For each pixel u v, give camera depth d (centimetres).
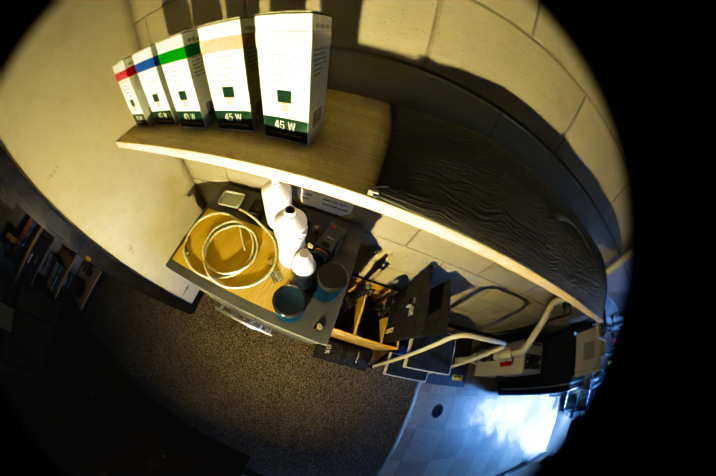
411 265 82.7
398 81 30.9
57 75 15.3
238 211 77.3
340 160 23.6
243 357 120.7
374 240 79.9
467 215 17.6
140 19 25.6
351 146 25.3
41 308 84.3
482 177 17.1
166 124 30.9
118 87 38.3
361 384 109.7
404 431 85.2
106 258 57.5
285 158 23.6
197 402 99.6
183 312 135.3
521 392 55.2
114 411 53.0
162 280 96.9
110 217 56.9
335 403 103.3
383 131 28.3
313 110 21.6
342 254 67.7
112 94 37.7
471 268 65.0
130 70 20.6
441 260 70.6
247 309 57.9
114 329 120.0
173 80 21.2
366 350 118.1
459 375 102.2
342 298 59.8
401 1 16.0
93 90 30.2
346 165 23.1
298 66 16.2
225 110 24.6
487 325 98.9
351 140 26.2
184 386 105.0
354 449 82.1
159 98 25.5
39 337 74.4
